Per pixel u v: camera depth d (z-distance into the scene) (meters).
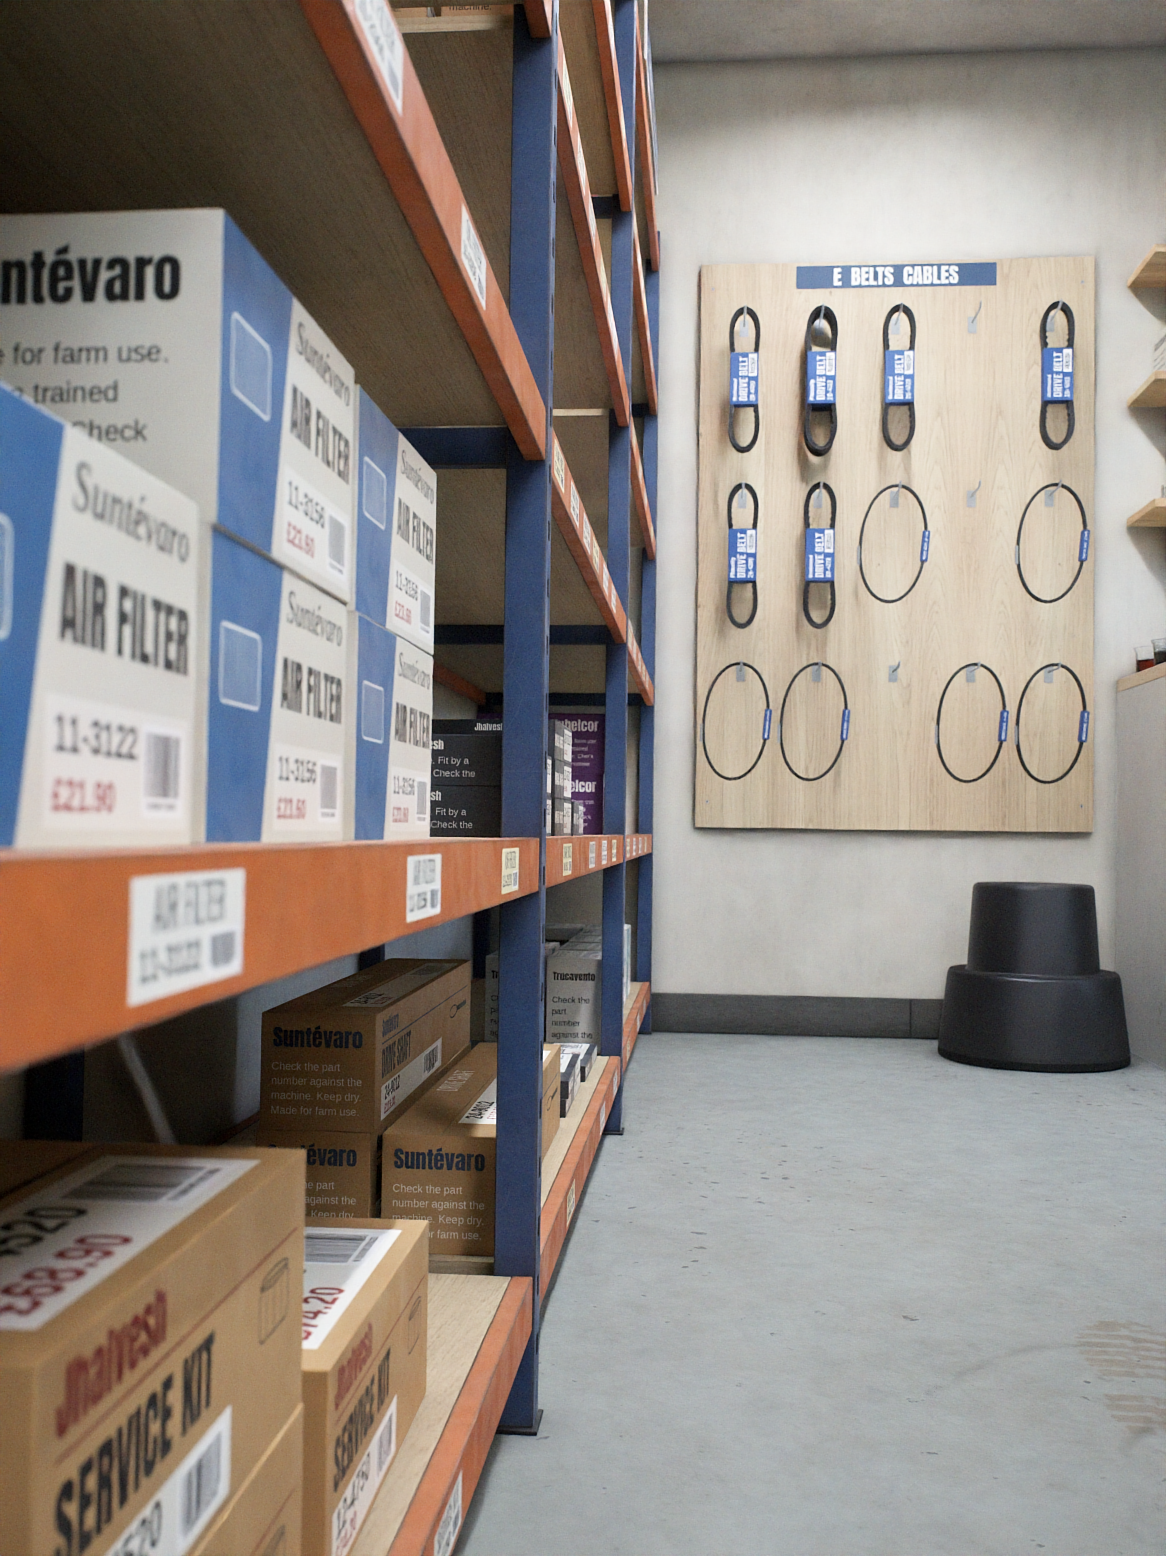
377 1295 0.808
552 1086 1.733
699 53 3.680
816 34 3.585
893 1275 1.658
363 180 0.775
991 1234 1.834
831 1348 1.420
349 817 0.749
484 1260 1.260
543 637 1.233
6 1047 0.298
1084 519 3.487
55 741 0.399
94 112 0.705
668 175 3.718
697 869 3.650
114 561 0.436
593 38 1.977
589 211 1.638
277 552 0.610
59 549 0.400
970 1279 1.647
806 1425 1.234
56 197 0.802
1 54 0.653
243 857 0.448
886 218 3.666
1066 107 3.636
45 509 0.391
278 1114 1.292
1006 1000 3.144
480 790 1.286
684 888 3.652
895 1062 3.210
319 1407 0.695
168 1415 0.490
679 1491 1.107
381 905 0.637
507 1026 1.224
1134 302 3.604
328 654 0.693
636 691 3.585
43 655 0.391
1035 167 3.637
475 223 1.707
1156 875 3.238
